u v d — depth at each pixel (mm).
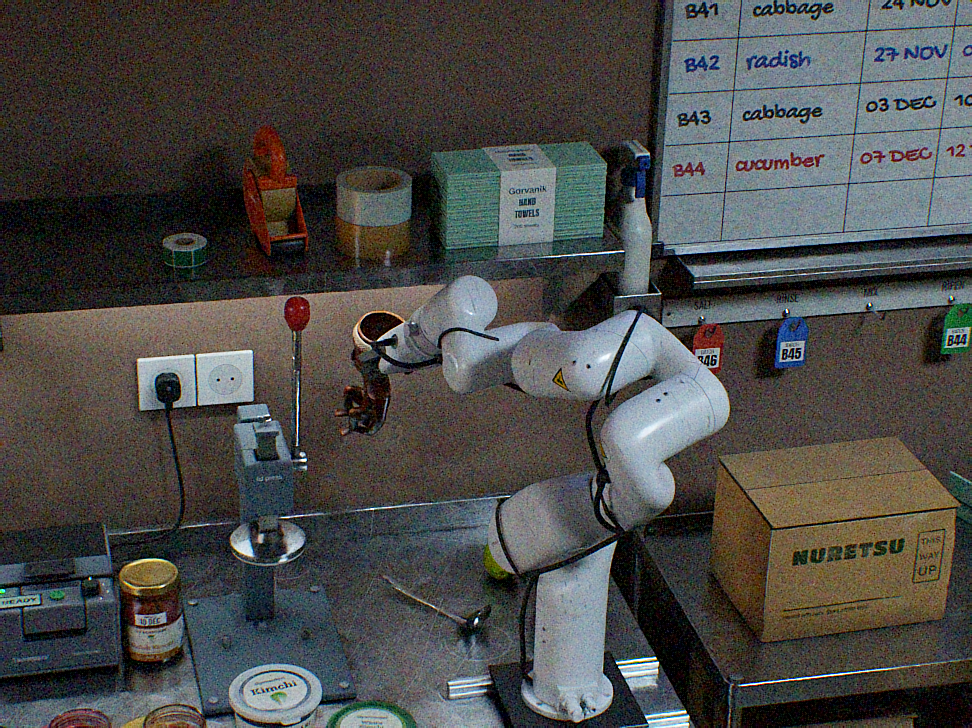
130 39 2930
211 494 3272
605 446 2509
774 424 3465
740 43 3133
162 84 2968
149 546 3243
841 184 3278
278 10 2961
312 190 3087
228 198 3061
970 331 3418
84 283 2818
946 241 3369
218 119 3010
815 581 3124
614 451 2495
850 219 3309
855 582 3146
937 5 3183
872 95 3223
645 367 2598
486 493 3363
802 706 3263
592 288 3259
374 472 3324
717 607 3234
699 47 3120
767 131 3207
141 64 2949
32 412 3140
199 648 3020
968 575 3341
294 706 2680
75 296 2808
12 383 3113
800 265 3267
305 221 3034
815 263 3276
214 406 3207
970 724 3512
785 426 3471
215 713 2897
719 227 3260
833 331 3413
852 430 3507
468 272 2930
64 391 3138
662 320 3317
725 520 3235
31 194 2993
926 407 3521
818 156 3246
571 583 2794
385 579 3184
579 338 2578
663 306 3306
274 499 2863
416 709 2923
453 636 3086
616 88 3135
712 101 3163
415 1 3003
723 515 3242
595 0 3067
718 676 3049
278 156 2880
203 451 3236
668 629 3597
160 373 3150
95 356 3125
